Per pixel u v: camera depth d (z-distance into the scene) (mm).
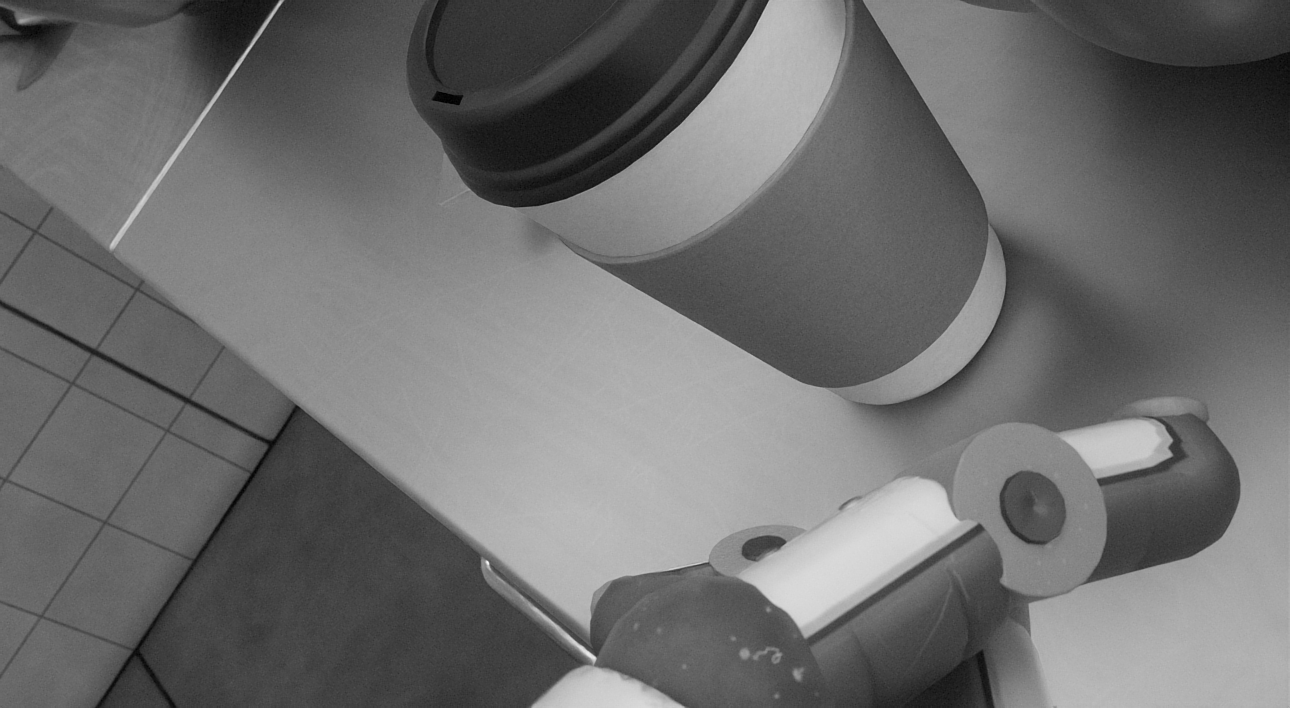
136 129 588
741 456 283
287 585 1883
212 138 533
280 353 422
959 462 110
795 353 239
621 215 202
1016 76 284
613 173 192
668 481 292
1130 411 125
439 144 421
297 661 1788
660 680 97
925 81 301
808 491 267
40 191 626
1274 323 224
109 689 2070
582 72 184
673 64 185
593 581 292
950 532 108
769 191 203
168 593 2051
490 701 1534
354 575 1799
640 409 308
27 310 1822
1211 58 218
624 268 217
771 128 198
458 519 330
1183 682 206
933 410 258
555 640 461
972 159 281
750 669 98
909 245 226
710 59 186
